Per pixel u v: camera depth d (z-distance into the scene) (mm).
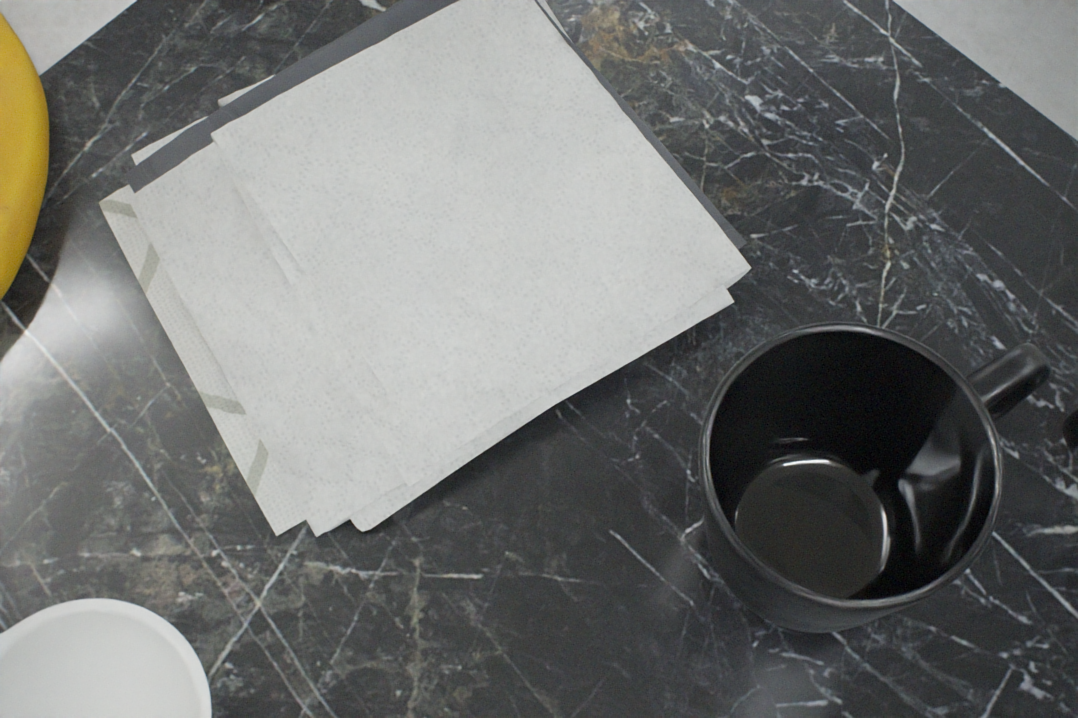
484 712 541
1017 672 550
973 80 640
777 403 533
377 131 604
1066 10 656
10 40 602
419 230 590
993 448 490
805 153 625
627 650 550
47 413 577
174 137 617
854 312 600
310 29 641
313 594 554
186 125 623
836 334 505
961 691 547
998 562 565
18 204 578
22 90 593
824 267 607
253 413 573
